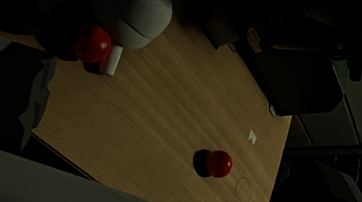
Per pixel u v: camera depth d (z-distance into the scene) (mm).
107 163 522
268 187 874
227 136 733
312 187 73
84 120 490
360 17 739
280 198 85
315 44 667
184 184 643
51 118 455
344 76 728
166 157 607
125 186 547
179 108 625
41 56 63
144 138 570
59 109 462
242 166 780
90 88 494
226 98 727
